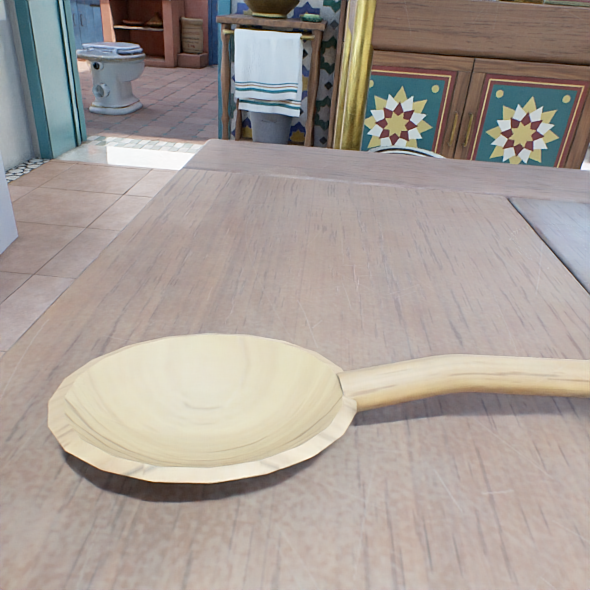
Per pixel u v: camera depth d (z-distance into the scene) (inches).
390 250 7.71
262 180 10.29
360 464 4.08
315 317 5.94
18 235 76.10
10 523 3.45
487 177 11.49
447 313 6.21
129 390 4.16
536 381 4.15
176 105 170.95
